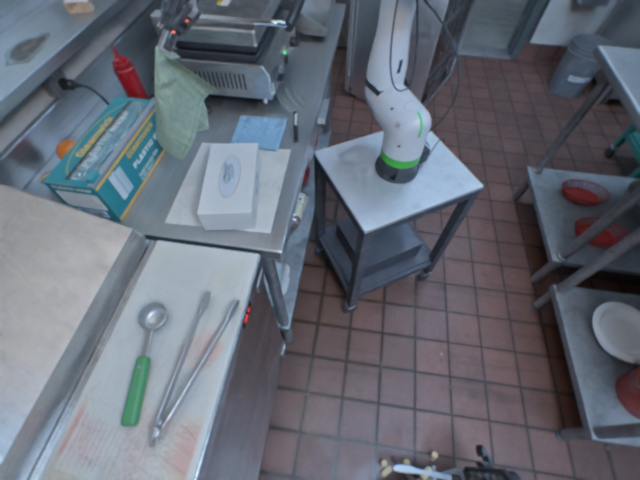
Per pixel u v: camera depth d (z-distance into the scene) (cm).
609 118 252.6
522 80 279.8
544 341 157.2
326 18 137.0
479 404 141.9
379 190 111.6
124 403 57.5
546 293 154.8
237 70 97.1
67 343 57.8
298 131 100.5
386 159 108.5
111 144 79.1
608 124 248.5
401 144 100.4
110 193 76.2
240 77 98.9
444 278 175.2
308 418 138.5
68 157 76.6
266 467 128.8
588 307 143.5
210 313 66.8
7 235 61.2
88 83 103.0
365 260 119.9
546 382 147.0
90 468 52.3
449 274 176.6
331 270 177.2
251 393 88.9
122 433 55.0
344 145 123.7
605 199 169.1
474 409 140.8
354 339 157.1
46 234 64.0
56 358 56.2
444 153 122.0
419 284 173.2
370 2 201.4
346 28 289.1
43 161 91.5
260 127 100.7
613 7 258.0
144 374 58.0
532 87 274.2
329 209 199.9
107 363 61.1
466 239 189.0
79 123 101.9
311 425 137.1
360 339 157.1
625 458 131.4
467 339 157.5
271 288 105.3
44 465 53.5
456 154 227.8
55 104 92.9
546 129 244.2
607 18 258.3
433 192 111.4
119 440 54.4
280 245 78.0
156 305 65.4
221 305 67.7
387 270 152.7
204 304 66.3
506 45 312.5
